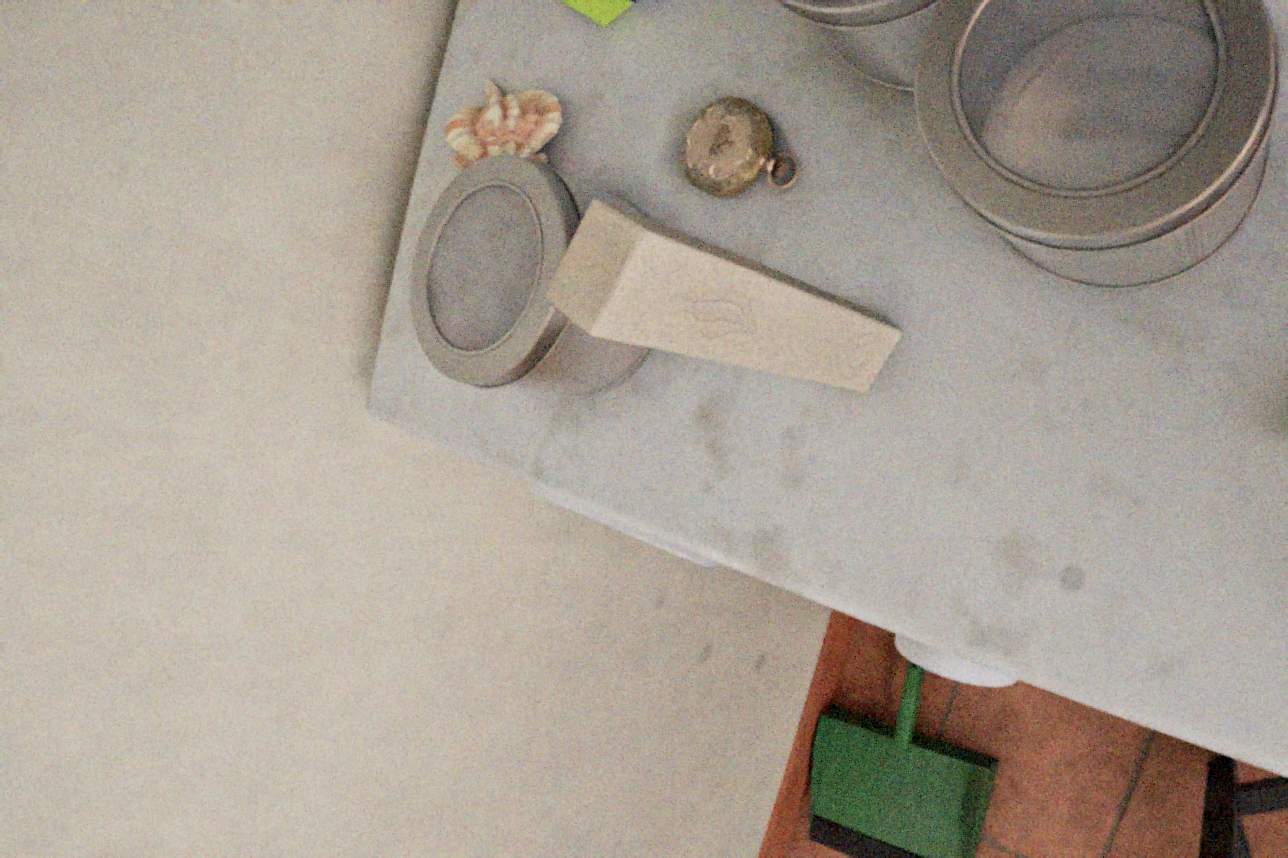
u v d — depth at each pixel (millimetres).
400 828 559
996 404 224
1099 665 200
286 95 388
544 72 350
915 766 1047
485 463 355
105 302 344
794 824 1152
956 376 232
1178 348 194
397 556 510
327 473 458
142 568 383
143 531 380
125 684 384
